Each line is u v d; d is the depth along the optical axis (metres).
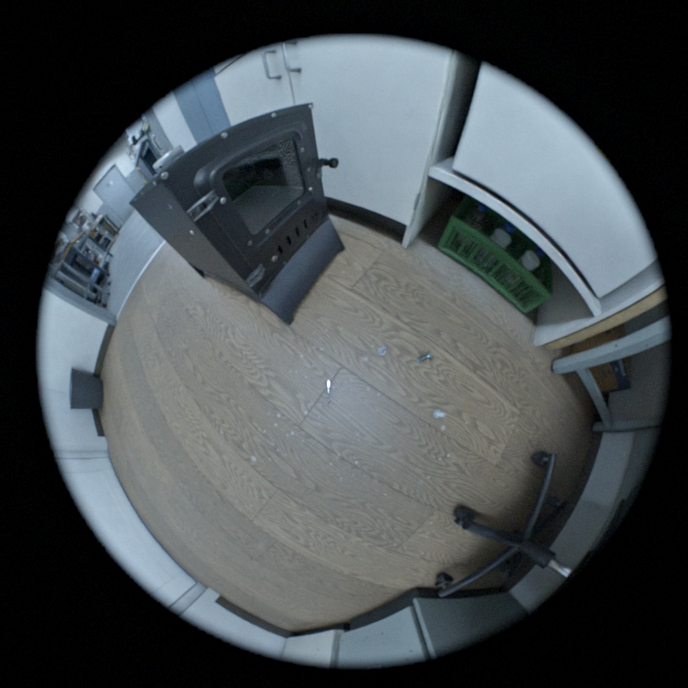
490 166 0.164
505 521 0.297
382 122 0.174
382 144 0.230
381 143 0.228
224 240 0.208
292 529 0.330
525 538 0.171
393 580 0.266
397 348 0.447
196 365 0.444
